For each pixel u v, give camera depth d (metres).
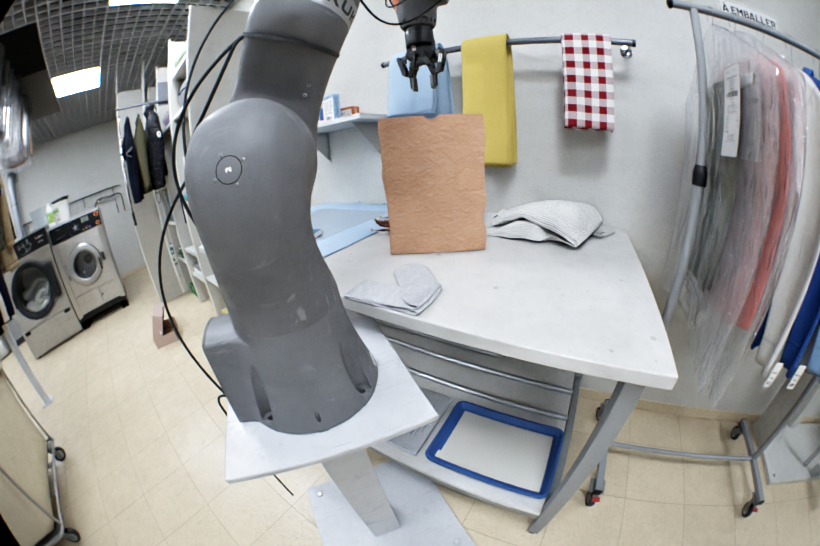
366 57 1.144
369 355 0.469
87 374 1.201
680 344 0.914
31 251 1.048
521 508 0.652
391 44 1.061
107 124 2.379
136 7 0.757
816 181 0.176
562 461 0.795
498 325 0.452
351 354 0.407
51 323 1.315
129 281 3.067
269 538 0.662
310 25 0.227
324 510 0.809
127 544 0.357
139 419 1.022
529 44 0.814
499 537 0.706
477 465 0.815
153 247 2.219
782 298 0.297
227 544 0.585
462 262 0.697
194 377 1.443
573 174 0.945
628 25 0.599
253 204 0.236
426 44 0.584
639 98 0.705
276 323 0.313
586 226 0.789
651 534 0.535
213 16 1.052
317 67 0.281
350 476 0.530
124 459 0.745
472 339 0.441
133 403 1.115
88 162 2.260
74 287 1.635
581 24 0.685
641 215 0.862
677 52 0.547
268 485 0.884
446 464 0.809
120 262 3.140
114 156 2.682
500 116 0.857
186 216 1.751
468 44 0.801
